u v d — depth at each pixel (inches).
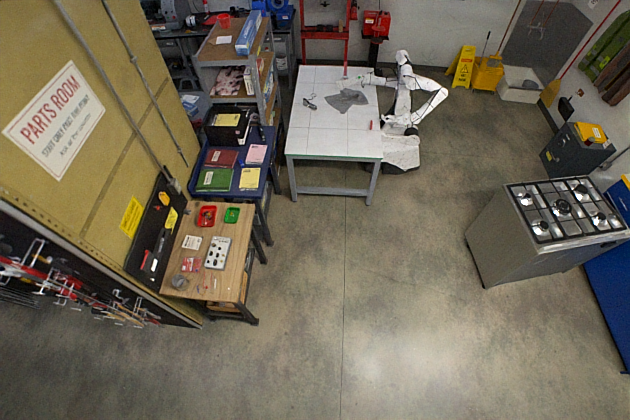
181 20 142.95
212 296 68.93
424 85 90.03
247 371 90.99
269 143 95.00
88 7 42.90
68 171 42.44
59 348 93.73
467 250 111.80
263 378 89.84
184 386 88.25
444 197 125.33
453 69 169.52
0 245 35.57
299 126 107.04
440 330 96.26
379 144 101.59
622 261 86.76
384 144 121.98
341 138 103.36
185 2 144.47
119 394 86.39
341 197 126.27
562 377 85.65
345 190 117.26
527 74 167.09
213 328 98.43
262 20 93.03
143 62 59.00
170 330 97.90
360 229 117.98
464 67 158.78
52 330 97.06
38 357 92.03
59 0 37.92
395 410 83.78
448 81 171.24
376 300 102.78
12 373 89.25
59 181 40.86
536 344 91.65
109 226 52.80
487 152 139.35
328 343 95.46
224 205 82.66
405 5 144.96
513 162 135.83
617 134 109.67
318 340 96.06
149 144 64.62
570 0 132.10
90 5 43.23
